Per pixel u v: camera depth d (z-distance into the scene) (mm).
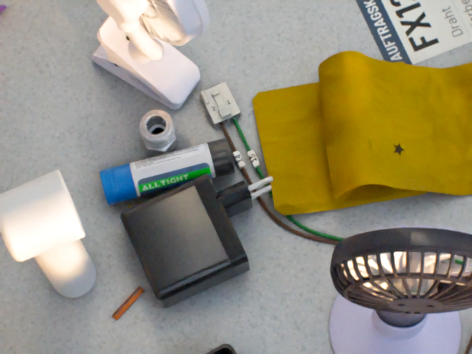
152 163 947
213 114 975
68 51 1006
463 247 717
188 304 938
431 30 998
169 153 953
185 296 926
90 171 974
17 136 986
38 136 985
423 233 716
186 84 978
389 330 870
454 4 1004
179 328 933
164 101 980
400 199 956
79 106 991
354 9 1006
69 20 1015
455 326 919
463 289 729
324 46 998
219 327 932
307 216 955
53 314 940
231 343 928
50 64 1003
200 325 933
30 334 936
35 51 1008
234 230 917
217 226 919
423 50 993
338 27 1002
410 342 906
